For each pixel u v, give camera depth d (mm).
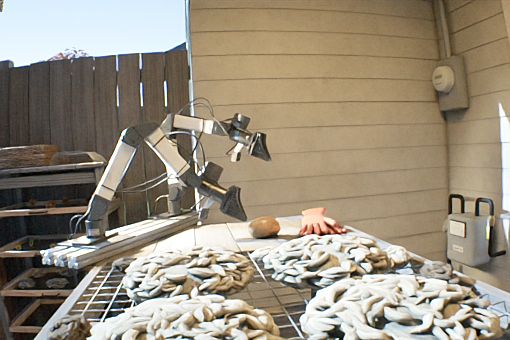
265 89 2251
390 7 2374
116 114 2130
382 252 795
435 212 2490
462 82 2196
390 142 2403
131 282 717
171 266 748
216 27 2183
